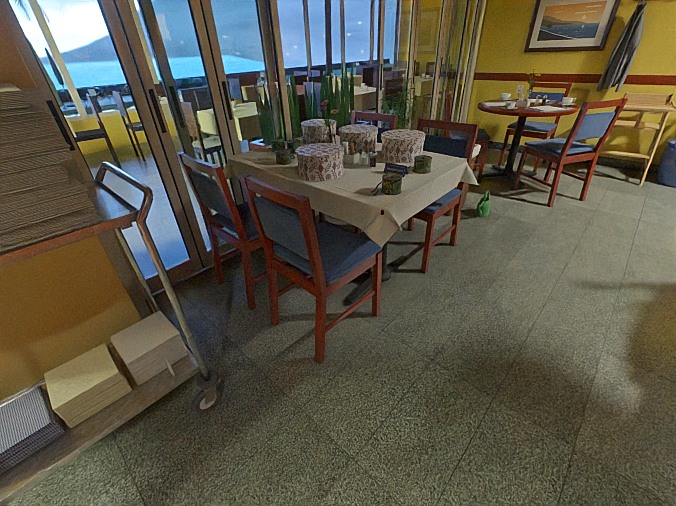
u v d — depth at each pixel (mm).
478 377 1466
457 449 1211
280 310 1895
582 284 1983
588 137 2650
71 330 1337
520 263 2193
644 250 2264
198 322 1838
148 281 2009
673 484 1090
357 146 1933
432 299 1922
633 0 3078
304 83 4416
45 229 785
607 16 3232
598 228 2546
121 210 963
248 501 1098
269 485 1136
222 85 1916
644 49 3162
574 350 1570
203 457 1224
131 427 1334
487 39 4017
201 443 1268
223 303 1968
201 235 2165
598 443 1209
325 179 1587
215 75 1869
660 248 2277
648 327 1674
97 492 1139
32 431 1022
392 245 2455
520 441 1226
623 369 1471
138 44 1556
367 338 1687
